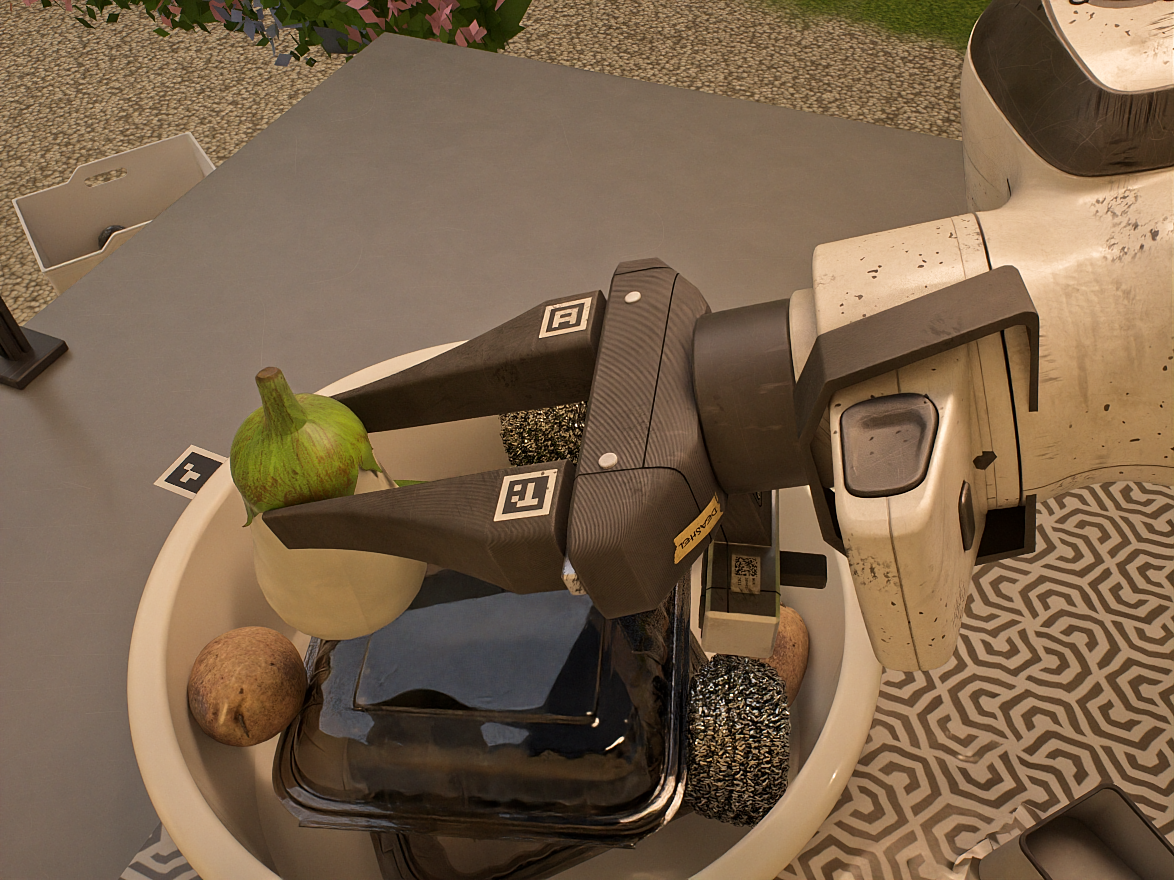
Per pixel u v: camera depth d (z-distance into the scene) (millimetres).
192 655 547
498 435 710
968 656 678
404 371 376
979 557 293
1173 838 592
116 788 632
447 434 697
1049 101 274
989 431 259
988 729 642
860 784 620
